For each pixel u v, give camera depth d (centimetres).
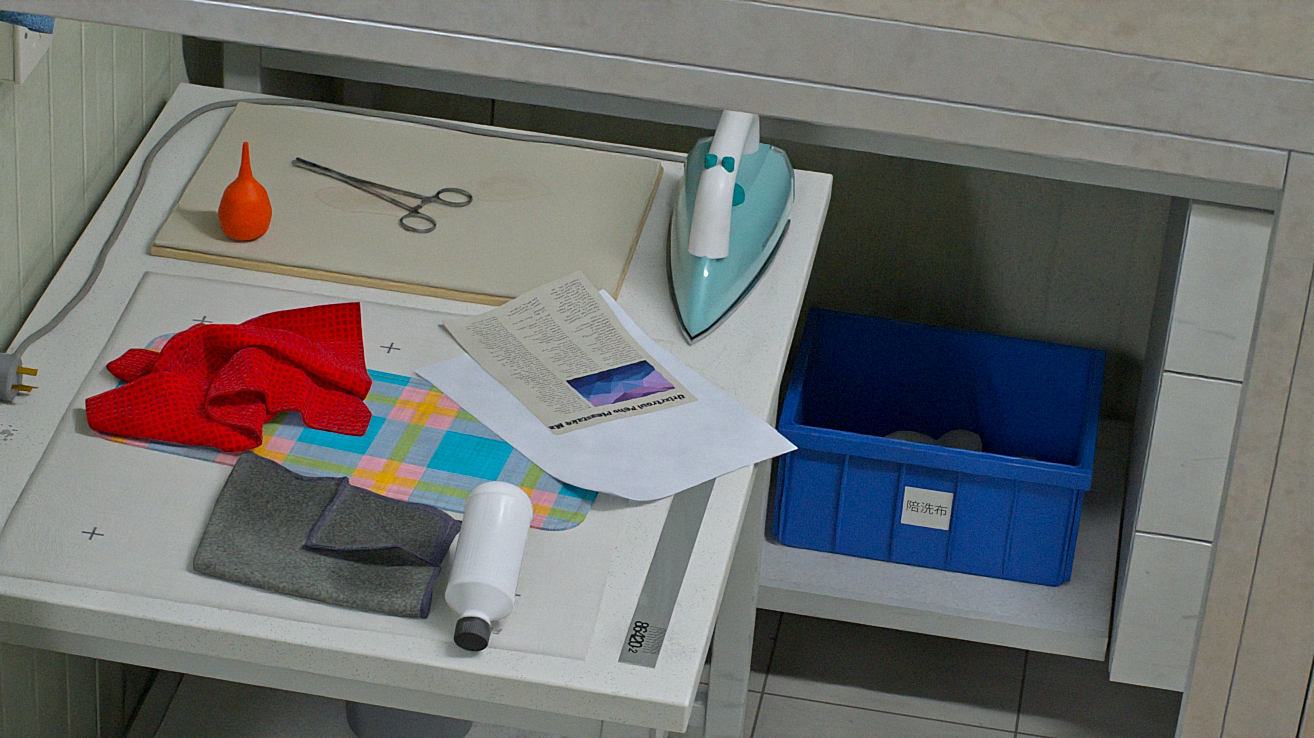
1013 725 400.2
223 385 295.5
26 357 304.9
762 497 358.6
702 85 91.2
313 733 363.2
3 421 295.9
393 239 323.9
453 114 428.8
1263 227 349.3
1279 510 95.0
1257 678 98.0
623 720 270.4
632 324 315.2
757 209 323.6
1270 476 94.4
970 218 423.7
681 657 273.7
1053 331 429.9
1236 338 356.5
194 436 292.6
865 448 388.3
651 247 329.1
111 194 330.9
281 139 339.3
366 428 297.1
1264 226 349.2
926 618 390.4
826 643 411.6
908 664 409.0
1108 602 393.6
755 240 322.3
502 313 315.7
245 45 358.6
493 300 317.5
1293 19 87.1
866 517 394.5
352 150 338.3
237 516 283.4
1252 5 87.1
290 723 364.4
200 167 333.4
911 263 428.4
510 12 91.1
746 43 90.4
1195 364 358.9
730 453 299.0
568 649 273.2
